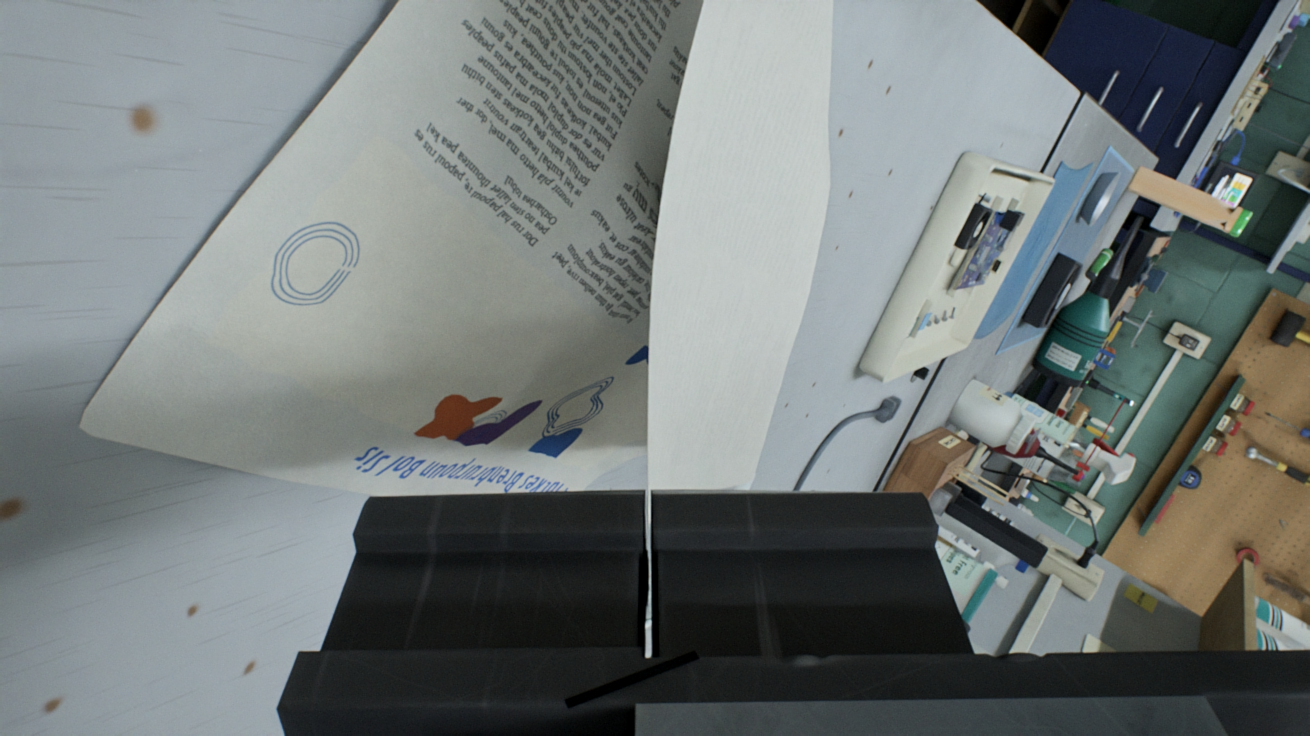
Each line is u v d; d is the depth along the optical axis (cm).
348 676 6.7
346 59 19.8
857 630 7.6
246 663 27.1
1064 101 78.0
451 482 30.4
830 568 8.2
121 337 18.8
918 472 98.0
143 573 22.3
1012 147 71.3
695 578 8.1
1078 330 147.5
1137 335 295.1
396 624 7.6
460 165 21.4
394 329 22.7
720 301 22.0
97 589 21.4
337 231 20.5
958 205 61.0
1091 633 142.6
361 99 19.7
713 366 22.8
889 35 42.2
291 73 18.9
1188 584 317.9
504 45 21.3
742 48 18.8
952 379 101.3
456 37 20.5
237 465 22.7
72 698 22.4
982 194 69.6
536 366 26.1
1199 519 313.9
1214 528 312.0
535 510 8.5
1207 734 6.4
